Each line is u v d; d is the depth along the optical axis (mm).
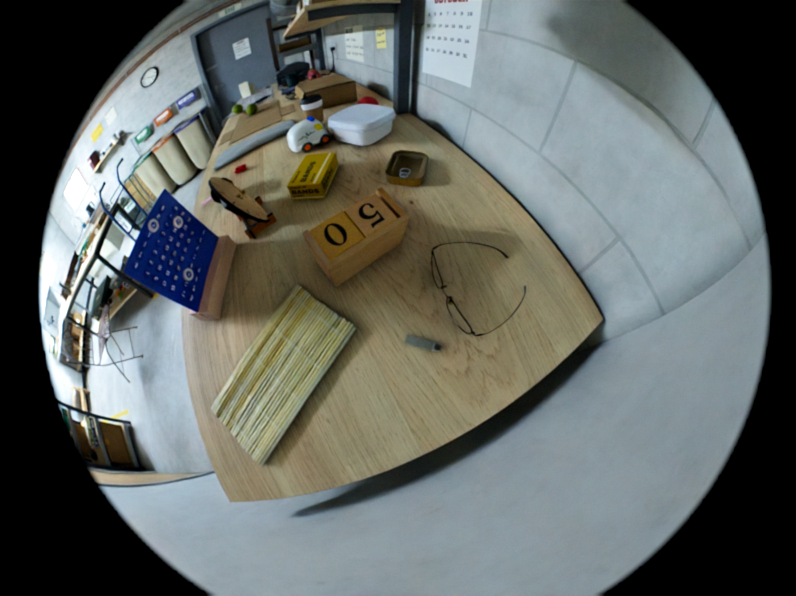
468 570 55
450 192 409
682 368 83
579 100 181
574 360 373
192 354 257
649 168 142
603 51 81
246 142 521
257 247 346
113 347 903
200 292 265
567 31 97
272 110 666
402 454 226
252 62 1347
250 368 252
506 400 256
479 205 397
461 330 296
